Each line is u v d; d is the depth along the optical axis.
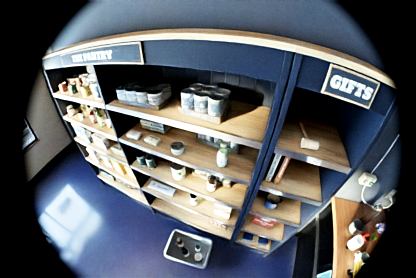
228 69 0.542
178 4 0.740
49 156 2.311
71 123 1.465
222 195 1.143
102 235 1.636
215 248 1.658
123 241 1.626
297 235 1.698
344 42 0.570
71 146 2.779
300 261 1.305
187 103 0.800
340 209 1.064
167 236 1.735
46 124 2.137
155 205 1.784
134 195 1.862
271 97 0.895
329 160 0.615
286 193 0.813
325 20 0.549
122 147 1.182
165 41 0.551
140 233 1.729
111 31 0.976
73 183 2.153
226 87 0.962
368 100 0.394
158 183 1.558
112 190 2.148
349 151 0.626
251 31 0.723
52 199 1.865
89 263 1.340
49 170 2.281
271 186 0.851
